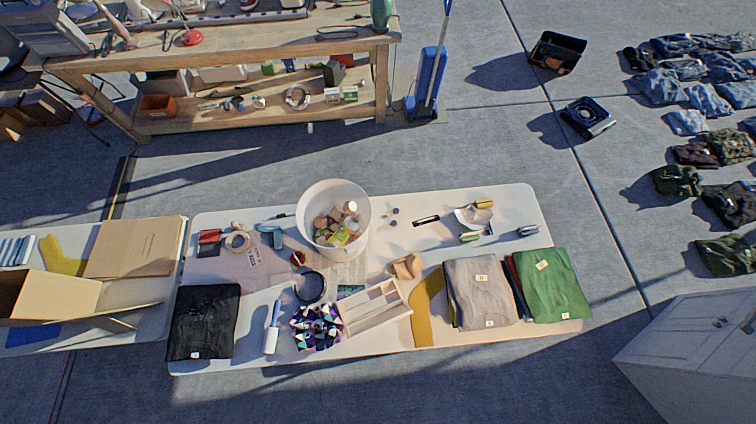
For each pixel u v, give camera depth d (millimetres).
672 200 2247
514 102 2684
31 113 2519
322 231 1300
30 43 1643
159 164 2442
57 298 1102
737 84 2686
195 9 1889
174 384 1769
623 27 3107
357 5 1920
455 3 3315
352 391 1743
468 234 1315
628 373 1721
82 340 1198
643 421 1665
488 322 1133
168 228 1388
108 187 2354
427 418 1683
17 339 1200
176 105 2394
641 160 2402
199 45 1776
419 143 2501
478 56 2945
